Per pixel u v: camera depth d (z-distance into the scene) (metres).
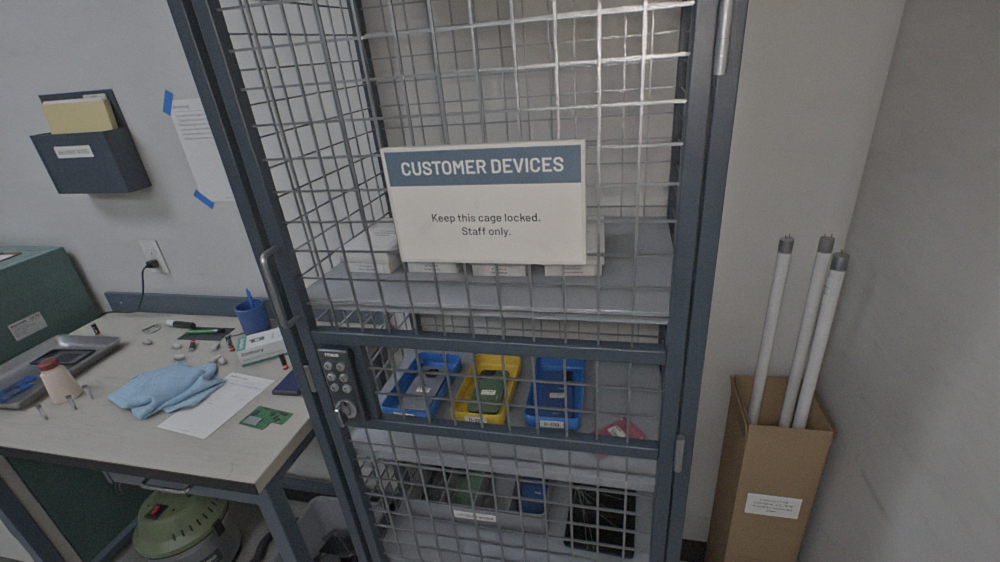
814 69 0.930
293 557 1.091
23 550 1.662
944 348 0.726
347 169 1.253
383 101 1.149
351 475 1.003
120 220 1.511
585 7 0.969
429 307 0.779
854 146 0.973
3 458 1.455
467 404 1.100
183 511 1.579
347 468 0.995
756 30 0.923
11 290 1.460
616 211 1.143
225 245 1.461
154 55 1.229
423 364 1.257
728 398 1.308
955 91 0.718
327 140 1.228
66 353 1.399
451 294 0.818
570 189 0.622
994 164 0.638
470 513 1.208
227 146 0.711
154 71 1.249
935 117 0.763
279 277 0.821
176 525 1.562
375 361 1.428
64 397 1.199
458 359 1.230
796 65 0.934
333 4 1.075
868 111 0.941
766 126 0.992
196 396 1.164
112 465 1.002
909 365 0.812
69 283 1.612
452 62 1.074
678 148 1.015
